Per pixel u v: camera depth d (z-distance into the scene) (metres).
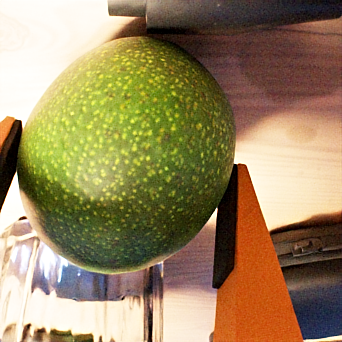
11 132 0.115
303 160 0.170
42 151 0.098
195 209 0.102
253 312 0.095
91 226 0.099
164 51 0.100
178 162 0.094
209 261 0.223
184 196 0.098
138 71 0.095
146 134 0.091
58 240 0.107
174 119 0.093
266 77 0.141
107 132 0.091
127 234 0.099
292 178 0.178
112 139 0.091
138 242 0.102
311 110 0.152
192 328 0.286
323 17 0.108
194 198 0.100
